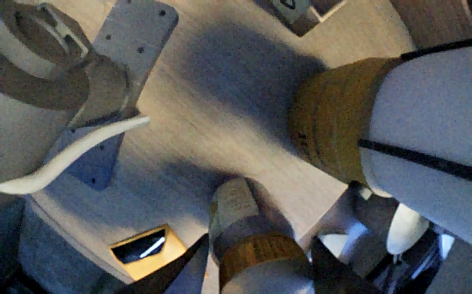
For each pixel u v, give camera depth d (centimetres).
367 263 32.1
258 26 14.6
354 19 14.9
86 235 17.5
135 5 12.2
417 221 16.9
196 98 15.5
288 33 14.9
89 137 8.1
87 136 8.0
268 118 16.5
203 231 18.4
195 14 13.8
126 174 16.4
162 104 15.4
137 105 15.1
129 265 16.5
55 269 118.2
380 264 33.3
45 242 110.6
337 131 9.4
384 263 33.1
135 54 13.2
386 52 15.9
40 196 15.9
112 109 12.0
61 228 17.0
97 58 7.2
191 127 16.0
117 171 16.2
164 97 15.2
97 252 18.1
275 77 15.7
